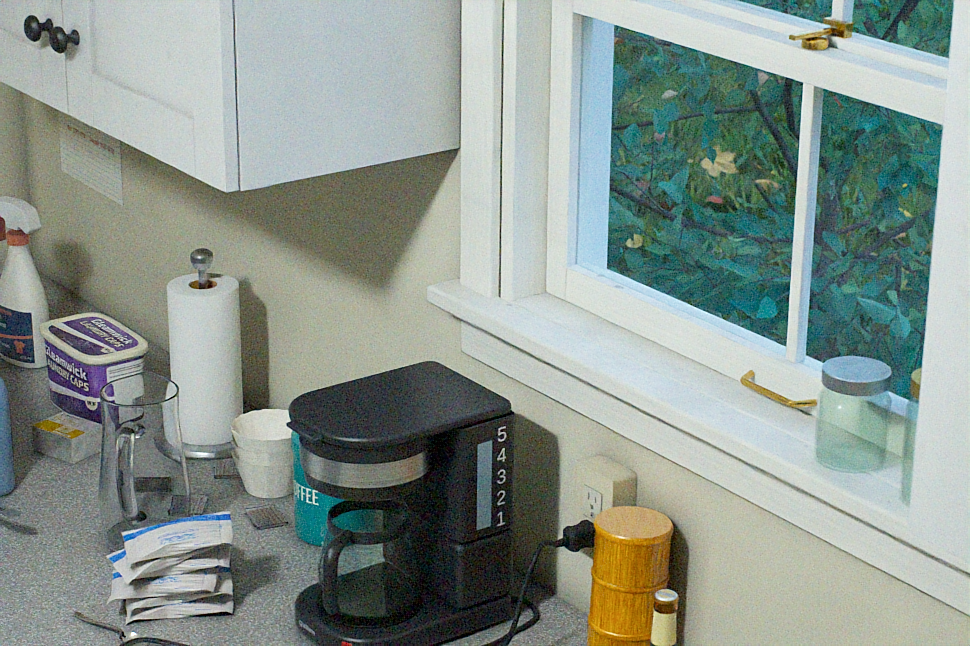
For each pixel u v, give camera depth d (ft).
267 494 9.838
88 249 12.011
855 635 7.619
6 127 12.296
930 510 5.643
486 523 8.574
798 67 7.504
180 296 10.033
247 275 10.614
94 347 10.481
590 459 8.539
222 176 8.320
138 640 8.553
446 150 9.019
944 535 5.621
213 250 10.841
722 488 8.037
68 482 9.986
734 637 8.163
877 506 7.150
